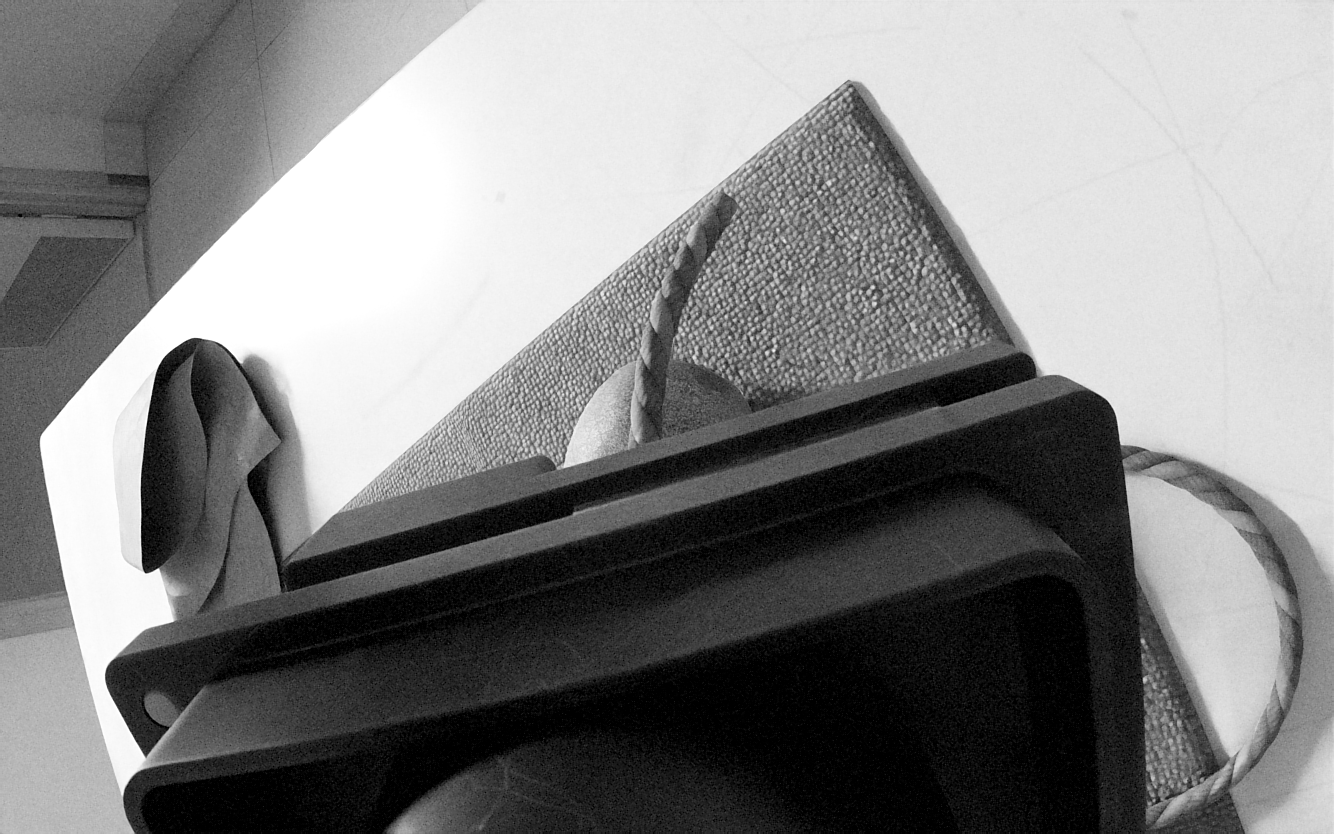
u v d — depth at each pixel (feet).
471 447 0.935
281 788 0.284
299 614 0.267
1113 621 0.267
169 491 1.262
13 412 9.783
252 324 1.205
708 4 0.737
